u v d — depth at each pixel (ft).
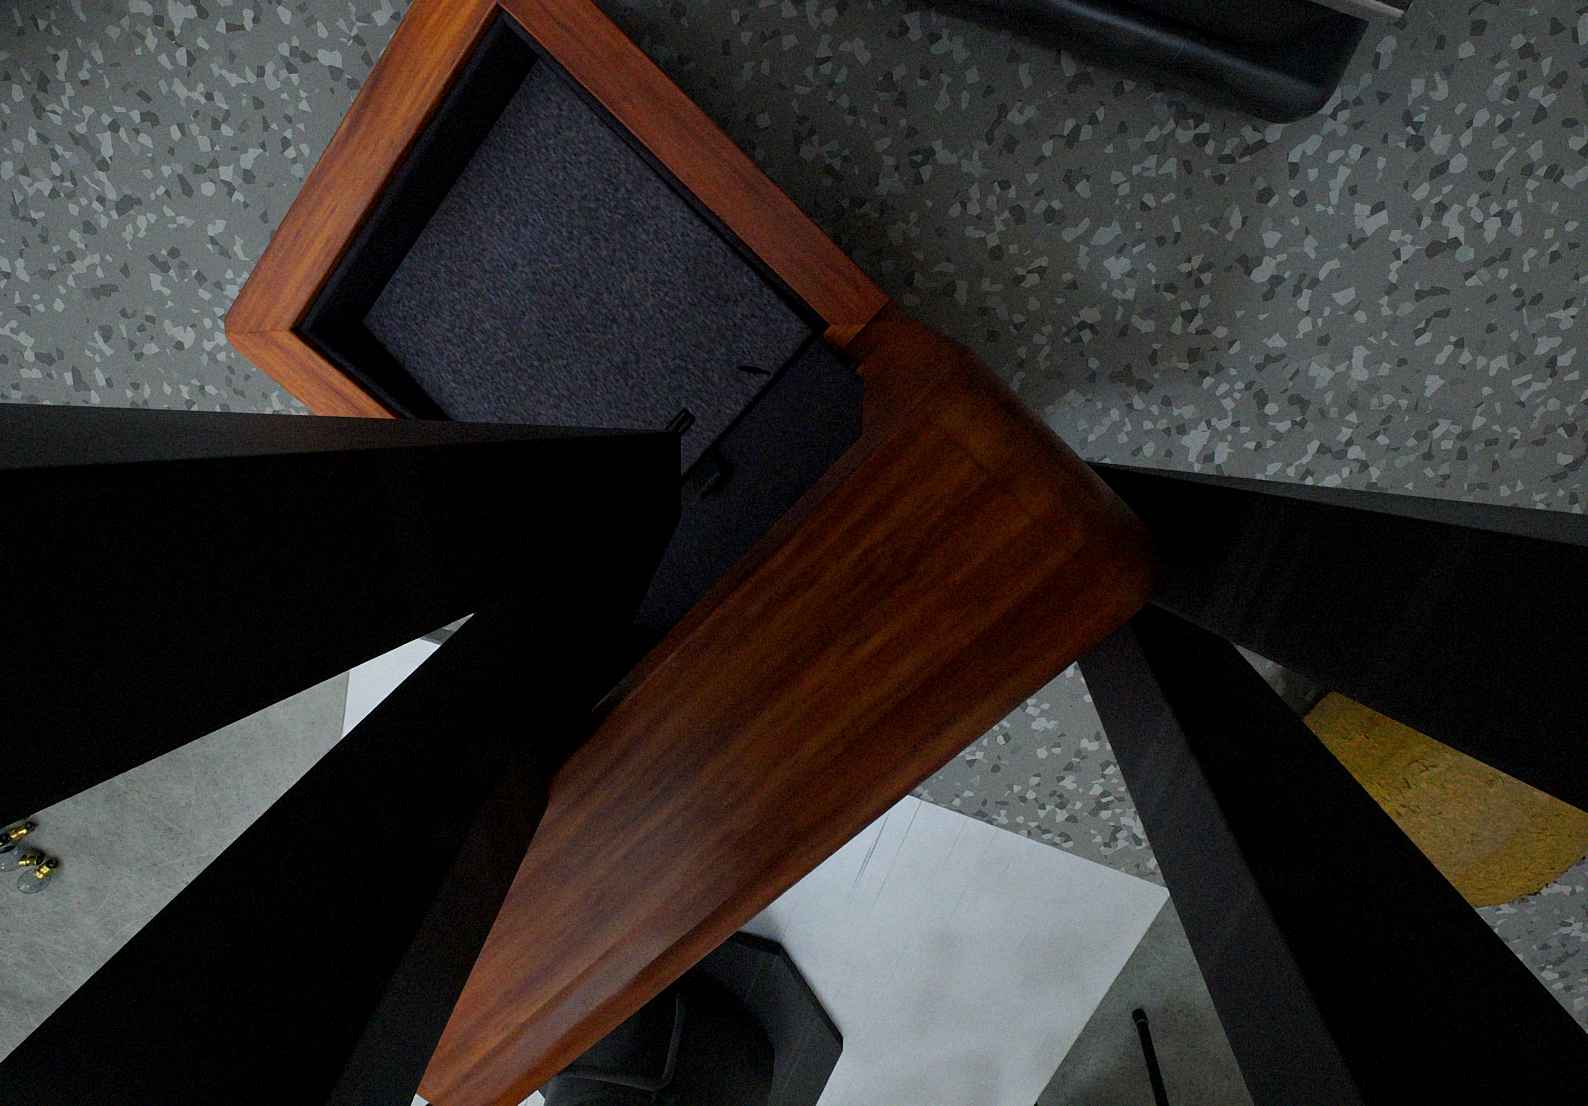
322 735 4.288
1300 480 0.514
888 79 0.452
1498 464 0.501
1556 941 0.625
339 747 0.166
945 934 1.494
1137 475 0.200
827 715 0.175
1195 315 0.484
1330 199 0.456
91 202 0.510
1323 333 0.482
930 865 1.440
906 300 0.493
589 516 0.191
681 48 0.454
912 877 1.453
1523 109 0.434
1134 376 0.499
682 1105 1.328
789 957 1.543
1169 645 0.197
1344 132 0.444
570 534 0.181
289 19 0.464
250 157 0.493
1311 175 0.453
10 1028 5.357
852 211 0.478
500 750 0.167
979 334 0.497
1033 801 0.616
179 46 0.474
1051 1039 1.568
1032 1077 1.609
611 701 0.195
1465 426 0.494
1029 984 1.522
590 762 0.186
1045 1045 1.575
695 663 0.174
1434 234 0.458
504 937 0.207
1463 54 0.427
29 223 0.518
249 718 4.285
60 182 0.507
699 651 0.173
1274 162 0.452
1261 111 0.404
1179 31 0.379
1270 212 0.461
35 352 0.549
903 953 1.519
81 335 0.542
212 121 0.487
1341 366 0.487
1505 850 0.437
